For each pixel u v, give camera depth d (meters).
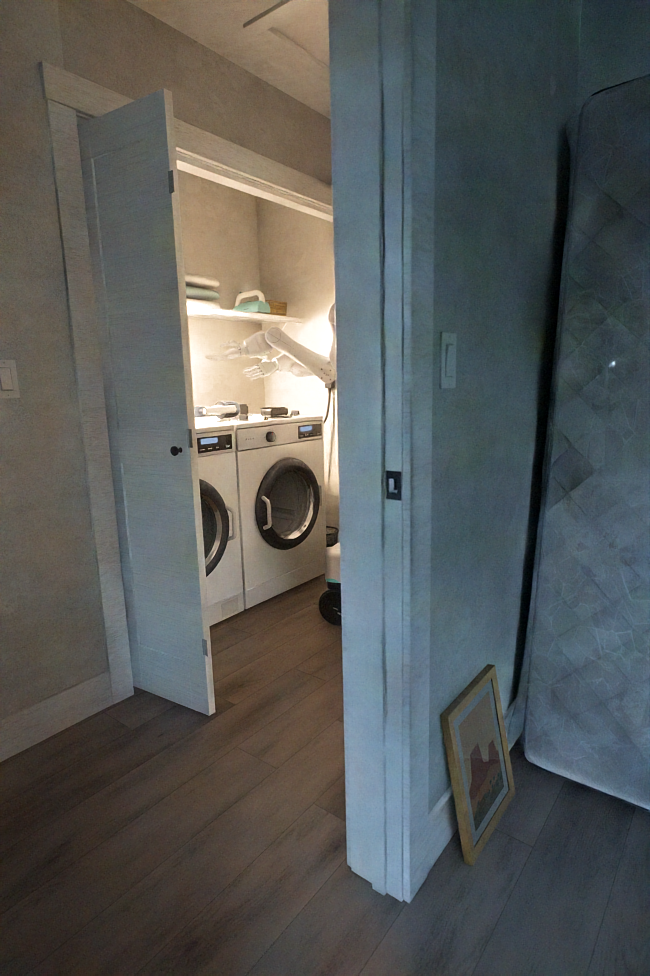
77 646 1.946
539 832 1.432
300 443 3.062
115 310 1.858
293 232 3.679
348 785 1.302
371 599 1.148
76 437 1.871
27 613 1.797
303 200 2.661
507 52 1.268
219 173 2.255
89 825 1.497
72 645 1.930
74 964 1.135
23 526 1.761
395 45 0.935
